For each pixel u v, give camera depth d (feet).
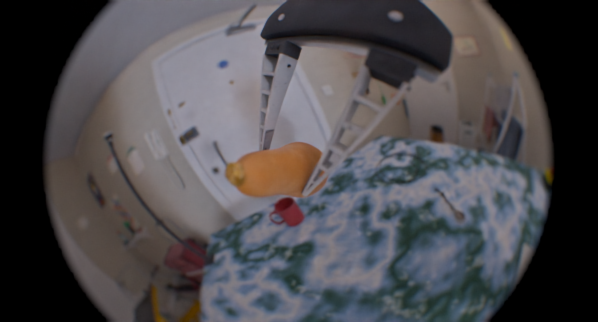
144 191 1.513
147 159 1.493
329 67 2.685
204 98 1.856
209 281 0.746
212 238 1.550
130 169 1.231
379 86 3.409
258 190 0.217
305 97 2.694
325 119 2.960
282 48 0.188
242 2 0.946
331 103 2.976
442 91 2.517
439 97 2.837
